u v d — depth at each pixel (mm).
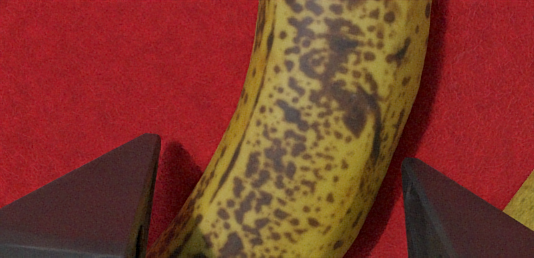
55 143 207
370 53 172
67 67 204
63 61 203
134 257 148
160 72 205
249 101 179
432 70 208
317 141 174
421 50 182
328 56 172
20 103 205
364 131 175
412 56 178
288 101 174
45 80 204
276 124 175
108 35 203
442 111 210
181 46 204
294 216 177
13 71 203
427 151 212
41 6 200
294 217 177
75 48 203
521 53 209
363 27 171
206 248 180
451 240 157
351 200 180
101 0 201
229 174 179
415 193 184
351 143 175
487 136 212
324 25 171
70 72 204
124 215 152
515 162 214
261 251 178
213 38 204
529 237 163
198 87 206
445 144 212
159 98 206
